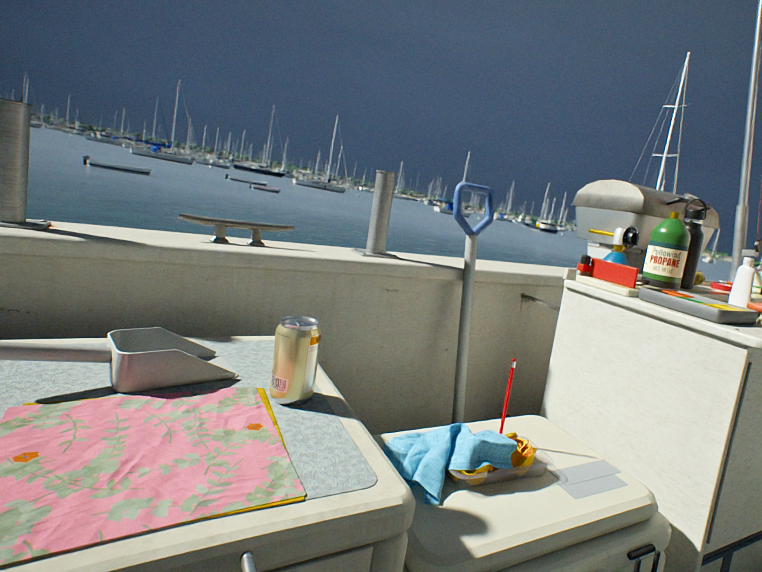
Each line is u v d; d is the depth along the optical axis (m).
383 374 1.273
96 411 0.592
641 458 1.040
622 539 0.830
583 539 0.794
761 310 0.997
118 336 0.720
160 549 0.405
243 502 0.470
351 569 0.501
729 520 0.963
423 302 1.295
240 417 0.630
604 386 1.138
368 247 1.263
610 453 1.110
